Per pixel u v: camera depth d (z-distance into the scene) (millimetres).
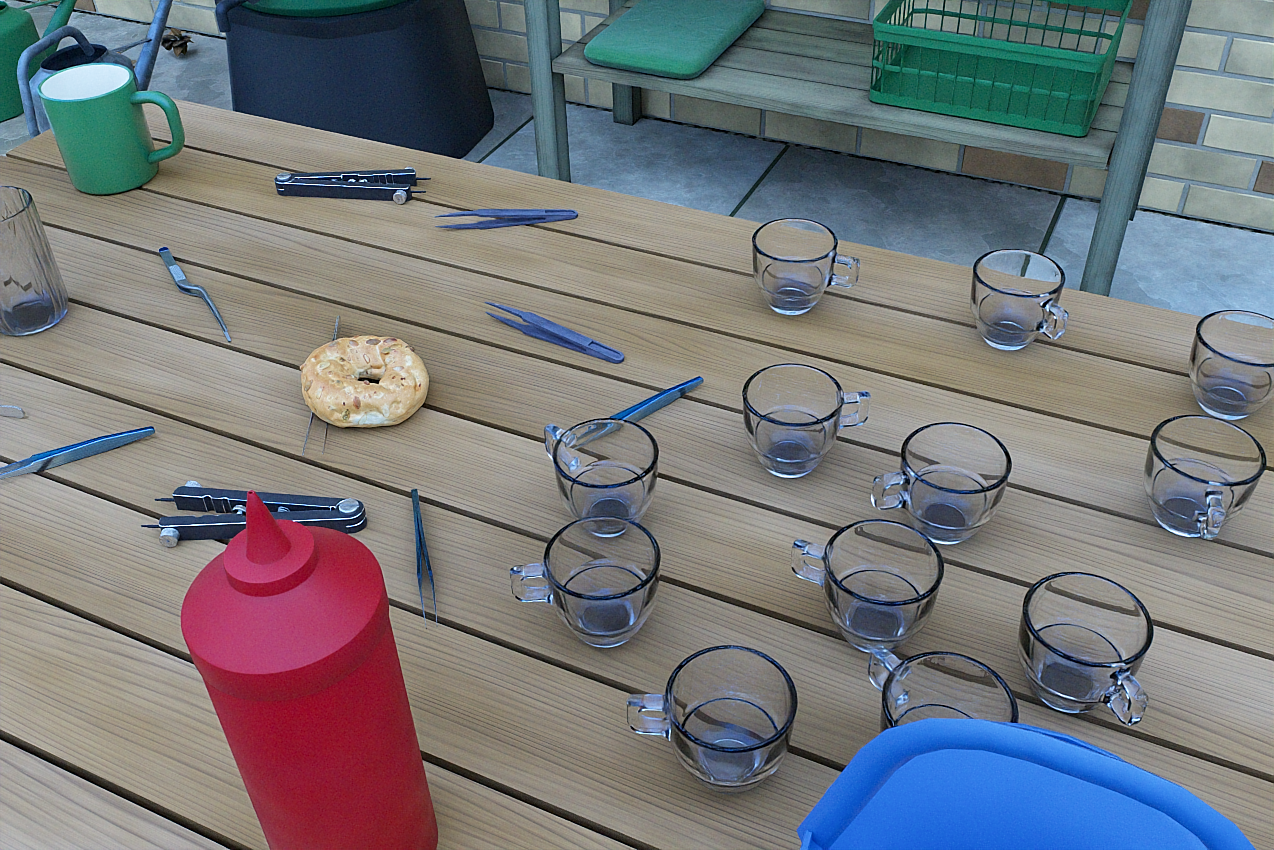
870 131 2659
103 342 950
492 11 2900
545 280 1003
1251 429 835
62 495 814
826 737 650
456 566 754
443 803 625
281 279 1014
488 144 2797
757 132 2782
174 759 650
